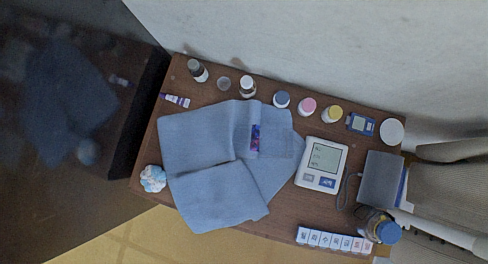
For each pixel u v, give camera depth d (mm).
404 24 355
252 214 710
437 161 748
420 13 319
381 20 365
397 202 1365
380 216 571
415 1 301
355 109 813
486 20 279
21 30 326
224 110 774
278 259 1510
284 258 1512
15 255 357
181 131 785
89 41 494
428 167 758
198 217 717
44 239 443
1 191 328
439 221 669
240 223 724
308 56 579
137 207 946
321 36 472
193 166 760
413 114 763
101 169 645
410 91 591
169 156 749
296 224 724
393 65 491
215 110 796
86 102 531
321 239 689
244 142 762
